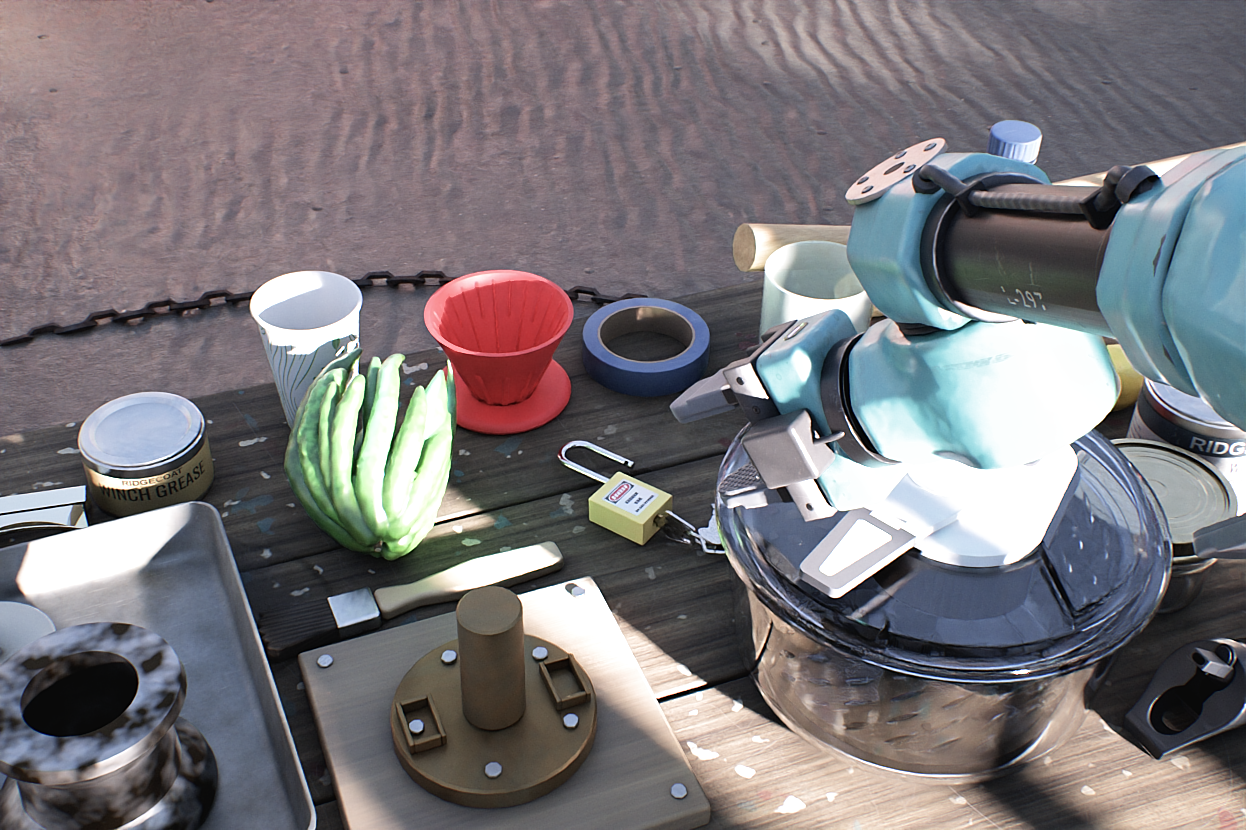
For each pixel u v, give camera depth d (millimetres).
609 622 999
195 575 1049
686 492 1127
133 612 1022
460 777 882
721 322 1297
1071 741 954
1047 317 580
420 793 893
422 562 1066
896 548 846
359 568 1061
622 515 1075
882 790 922
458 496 1120
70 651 873
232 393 1211
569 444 1149
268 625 1000
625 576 1058
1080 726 964
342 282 1147
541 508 1111
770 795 917
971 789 924
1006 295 598
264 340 1118
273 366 1132
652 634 1016
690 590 1048
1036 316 590
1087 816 912
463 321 1204
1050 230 561
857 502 793
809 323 796
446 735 906
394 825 876
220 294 4321
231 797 908
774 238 1195
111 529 1032
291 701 969
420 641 984
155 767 862
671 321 1270
